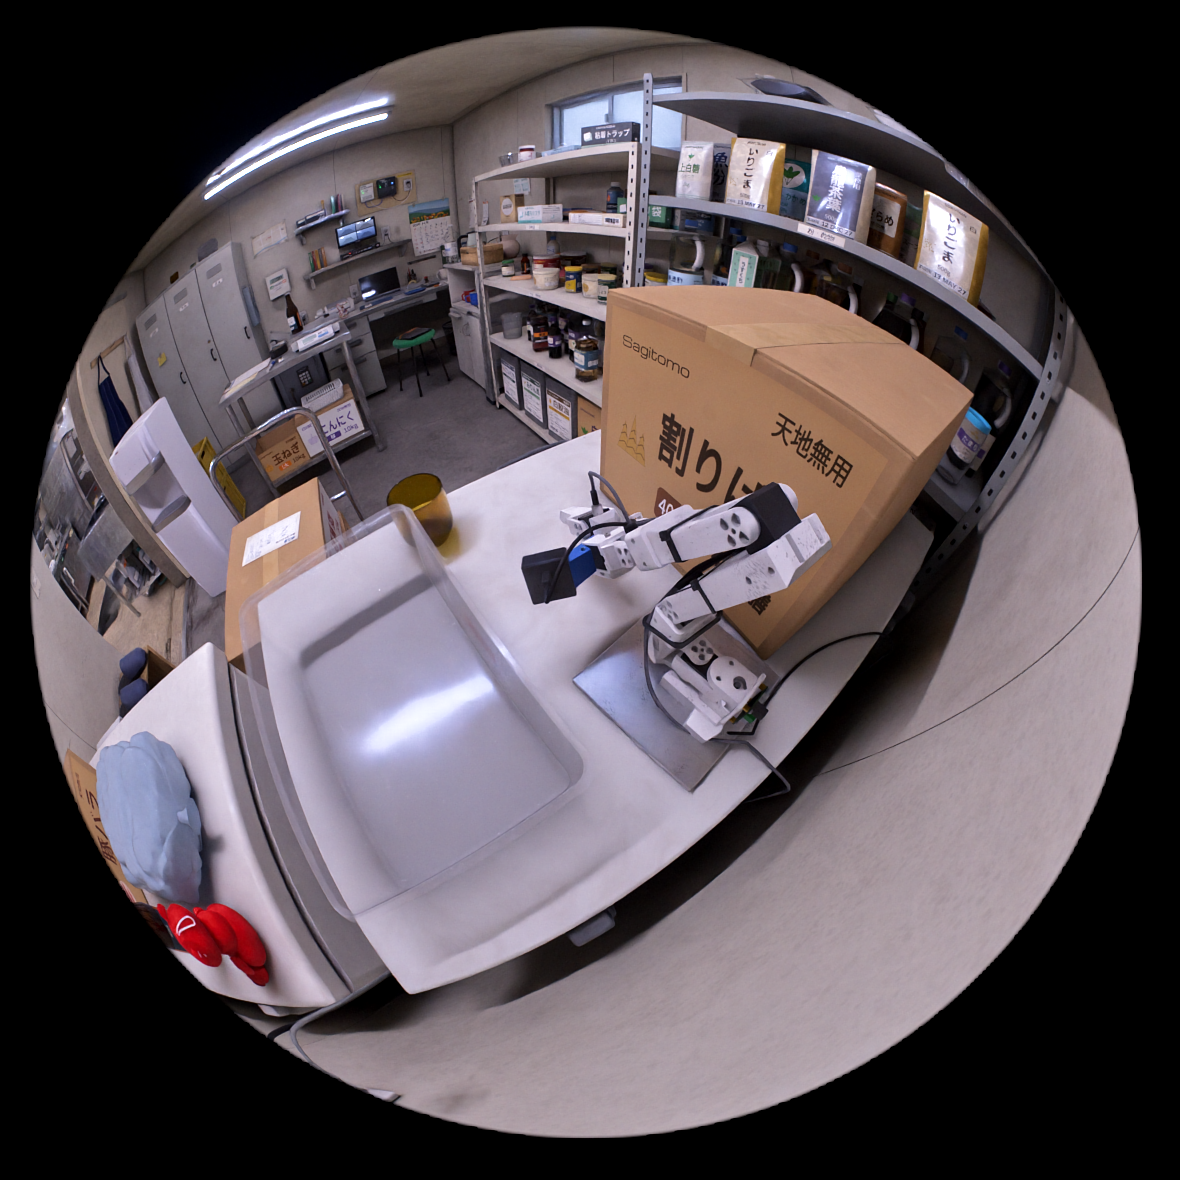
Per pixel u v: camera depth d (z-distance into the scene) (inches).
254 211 37.02
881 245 16.44
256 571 27.62
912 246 15.24
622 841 12.31
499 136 46.92
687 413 13.41
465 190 72.00
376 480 75.38
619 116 29.85
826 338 11.62
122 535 39.34
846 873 7.49
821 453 9.41
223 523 54.33
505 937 9.88
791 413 9.62
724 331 10.24
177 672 14.60
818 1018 2.52
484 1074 3.86
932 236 10.16
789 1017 3.13
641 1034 5.12
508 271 60.69
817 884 8.22
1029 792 2.87
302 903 10.77
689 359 11.83
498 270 66.79
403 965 8.47
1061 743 2.56
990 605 11.61
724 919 10.35
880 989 2.15
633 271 35.42
